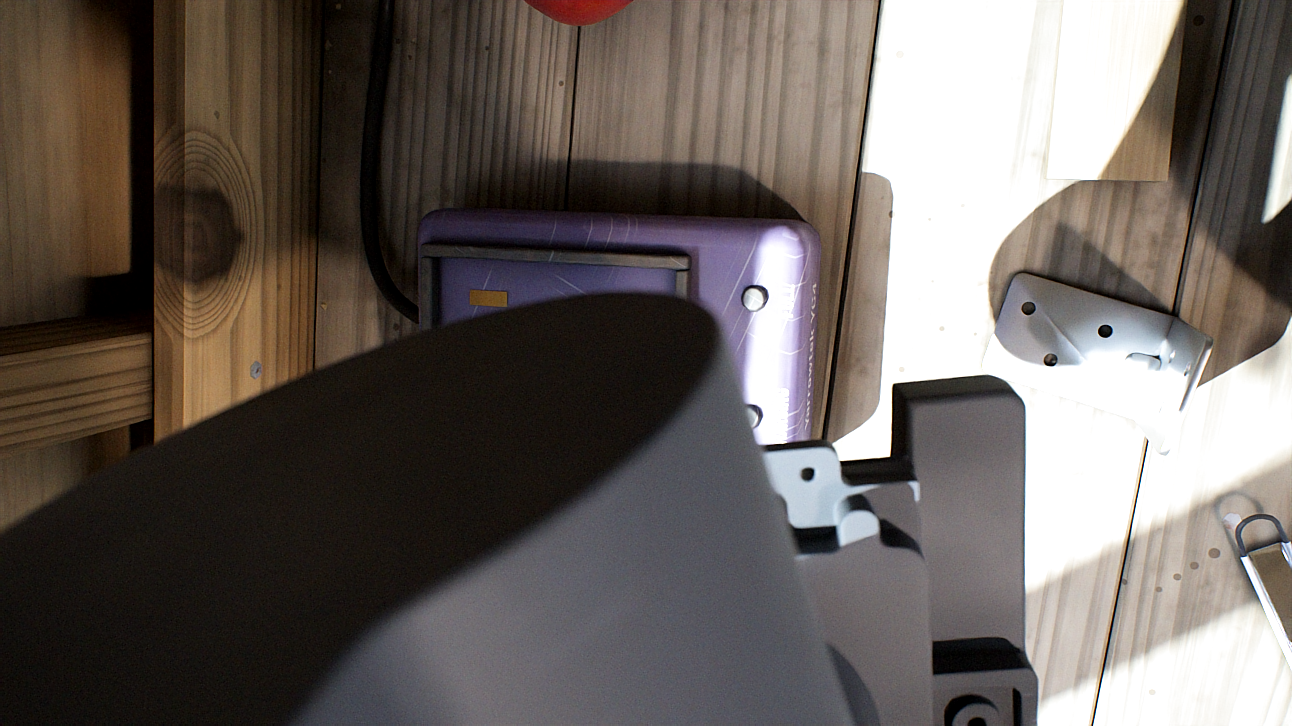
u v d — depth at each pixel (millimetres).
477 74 442
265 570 53
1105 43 352
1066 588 407
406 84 452
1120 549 399
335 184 470
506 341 81
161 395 418
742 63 410
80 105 423
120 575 59
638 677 51
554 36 430
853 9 395
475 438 61
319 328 485
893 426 189
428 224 415
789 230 377
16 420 363
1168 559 395
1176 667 400
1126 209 379
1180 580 395
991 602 189
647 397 58
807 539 165
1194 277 376
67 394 382
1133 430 391
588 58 427
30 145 403
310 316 485
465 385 73
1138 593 400
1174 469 389
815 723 64
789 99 407
